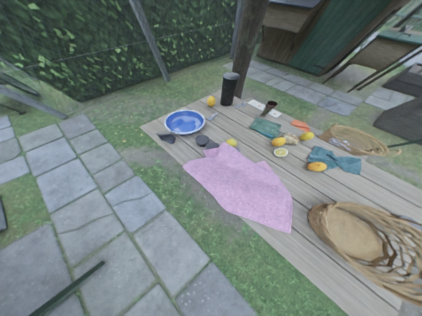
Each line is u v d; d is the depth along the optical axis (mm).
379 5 1352
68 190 1098
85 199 1058
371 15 1427
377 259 336
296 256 345
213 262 852
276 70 2316
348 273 328
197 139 504
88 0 1118
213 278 807
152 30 1568
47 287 777
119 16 1300
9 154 1285
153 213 1007
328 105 1779
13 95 1155
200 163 411
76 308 731
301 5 1555
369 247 351
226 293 772
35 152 1304
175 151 527
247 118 640
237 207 408
